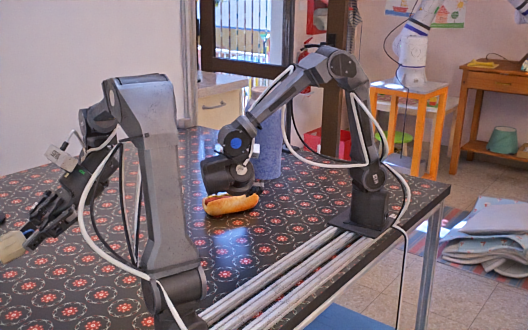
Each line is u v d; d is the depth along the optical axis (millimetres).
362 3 4591
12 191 1523
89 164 1008
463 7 4103
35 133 1691
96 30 1790
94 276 1101
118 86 749
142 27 1939
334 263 1131
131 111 738
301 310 1002
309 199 1498
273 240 1262
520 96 4014
